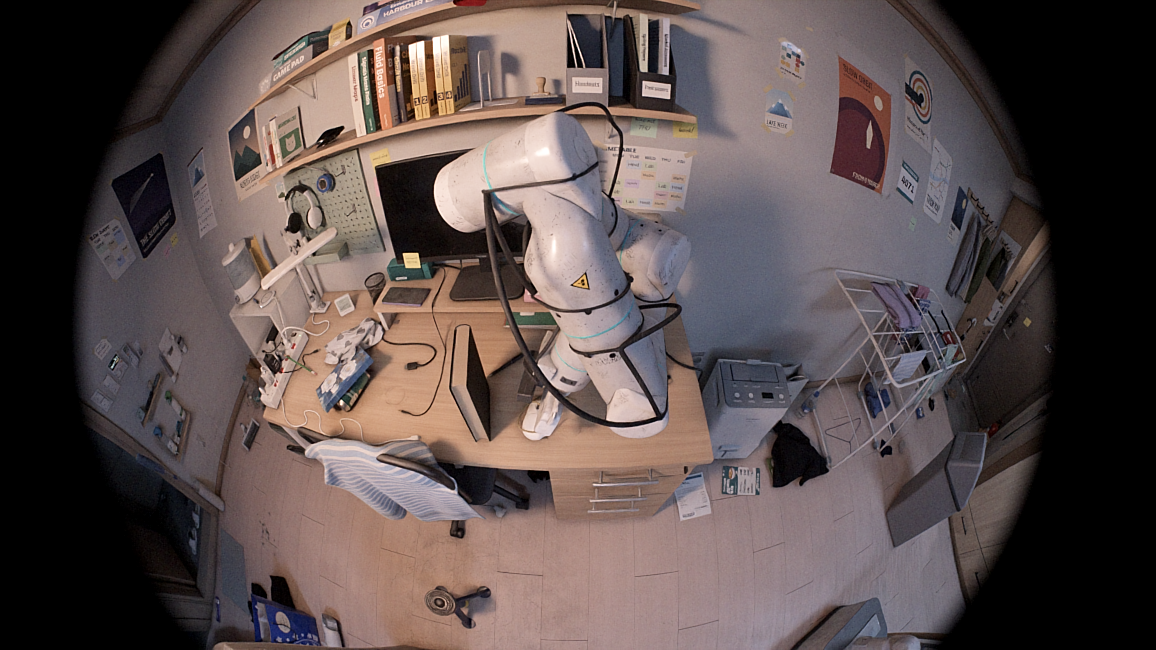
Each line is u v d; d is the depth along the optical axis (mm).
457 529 1213
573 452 787
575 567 1146
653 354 487
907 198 750
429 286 1056
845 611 510
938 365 648
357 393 860
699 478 1394
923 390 910
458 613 869
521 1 479
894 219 854
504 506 1343
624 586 1071
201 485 735
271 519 1046
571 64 684
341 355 933
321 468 1372
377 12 383
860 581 685
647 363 474
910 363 724
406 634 812
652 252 634
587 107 616
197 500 644
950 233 729
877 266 1047
